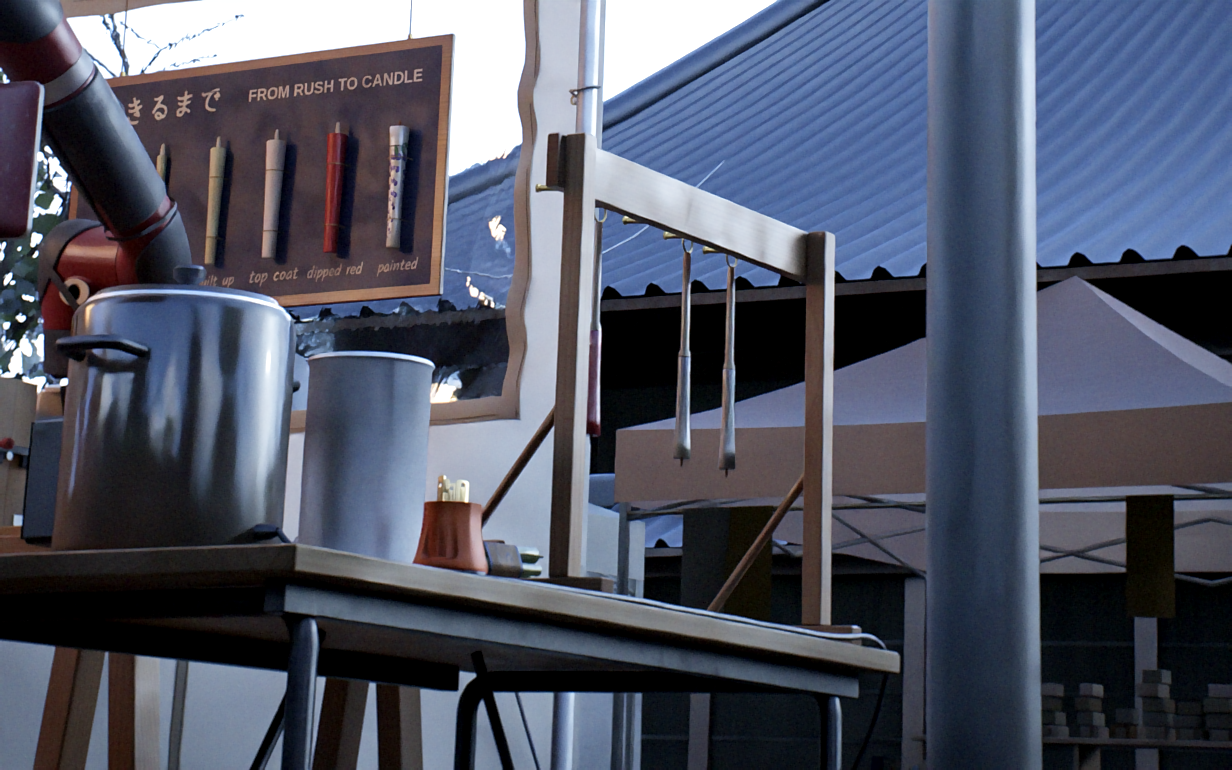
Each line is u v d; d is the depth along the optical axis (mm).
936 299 648
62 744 3189
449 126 3894
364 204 3930
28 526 2528
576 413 2693
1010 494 633
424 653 3007
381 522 2630
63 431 2510
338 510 2632
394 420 2656
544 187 2869
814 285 3126
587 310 2728
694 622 2698
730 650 2808
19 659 4088
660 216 2899
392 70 3961
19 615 2436
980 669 622
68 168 3442
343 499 2633
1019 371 640
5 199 3098
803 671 2917
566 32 3854
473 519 2575
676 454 2988
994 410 636
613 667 3099
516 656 3000
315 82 4024
